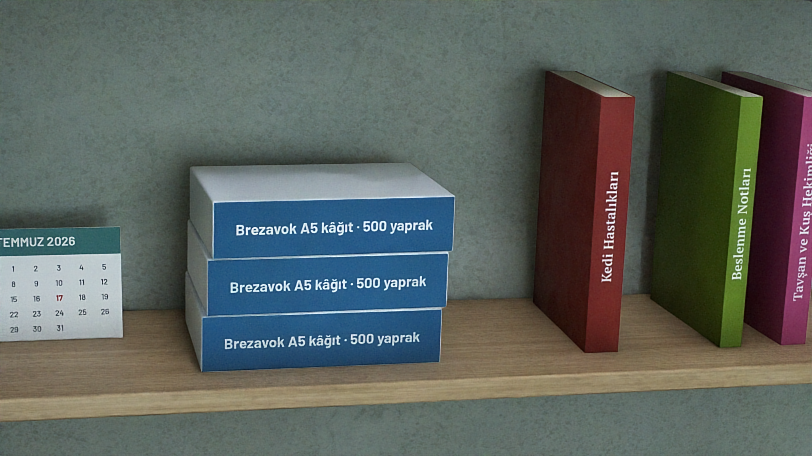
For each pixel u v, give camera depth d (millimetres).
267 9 1454
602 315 1390
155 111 1452
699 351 1413
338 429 1571
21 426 1494
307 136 1491
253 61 1462
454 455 1608
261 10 1453
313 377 1305
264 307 1304
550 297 1493
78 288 1387
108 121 1444
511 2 1507
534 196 1560
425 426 1592
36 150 1436
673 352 1407
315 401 1288
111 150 1451
